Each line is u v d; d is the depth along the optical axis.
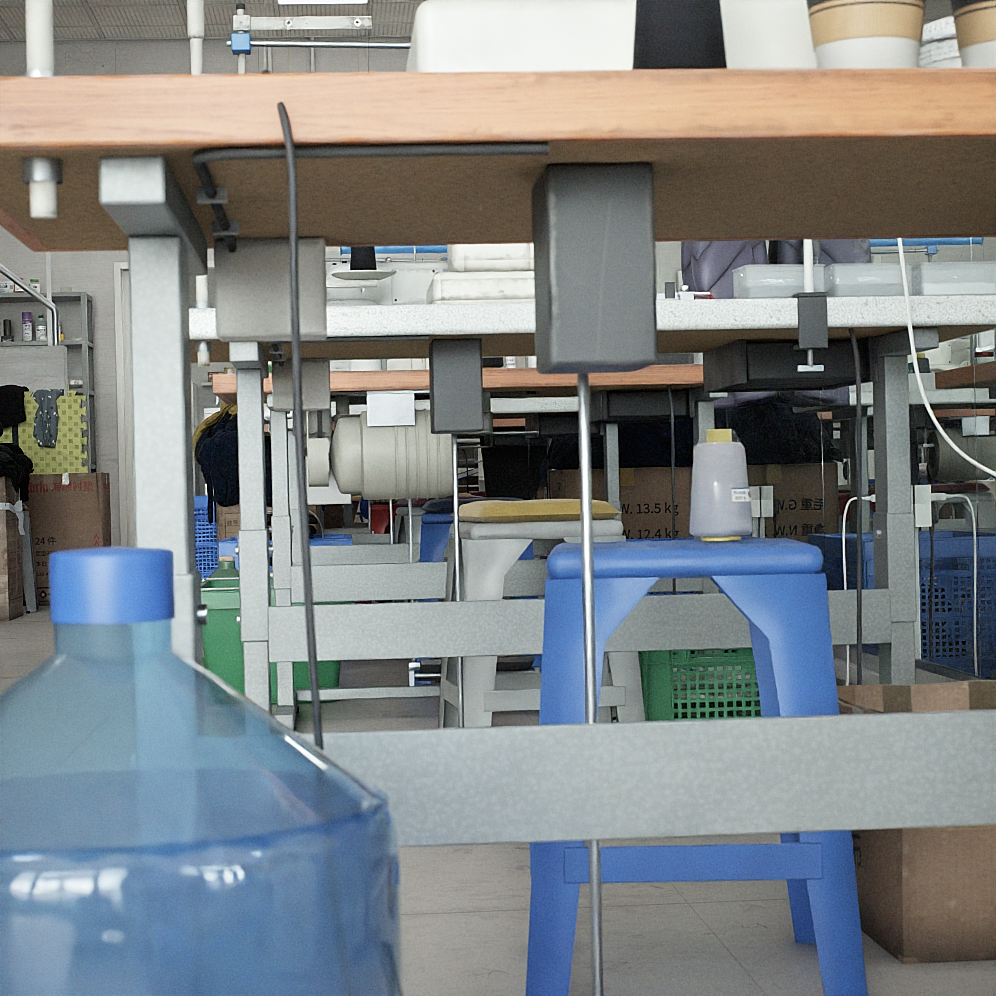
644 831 1.460
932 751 1.475
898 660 3.109
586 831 1.457
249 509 3.036
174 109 1.242
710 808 1.463
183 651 1.438
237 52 4.466
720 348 3.266
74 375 14.471
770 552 2.058
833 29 1.303
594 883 1.481
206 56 14.528
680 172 1.416
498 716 4.740
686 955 2.306
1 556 8.825
